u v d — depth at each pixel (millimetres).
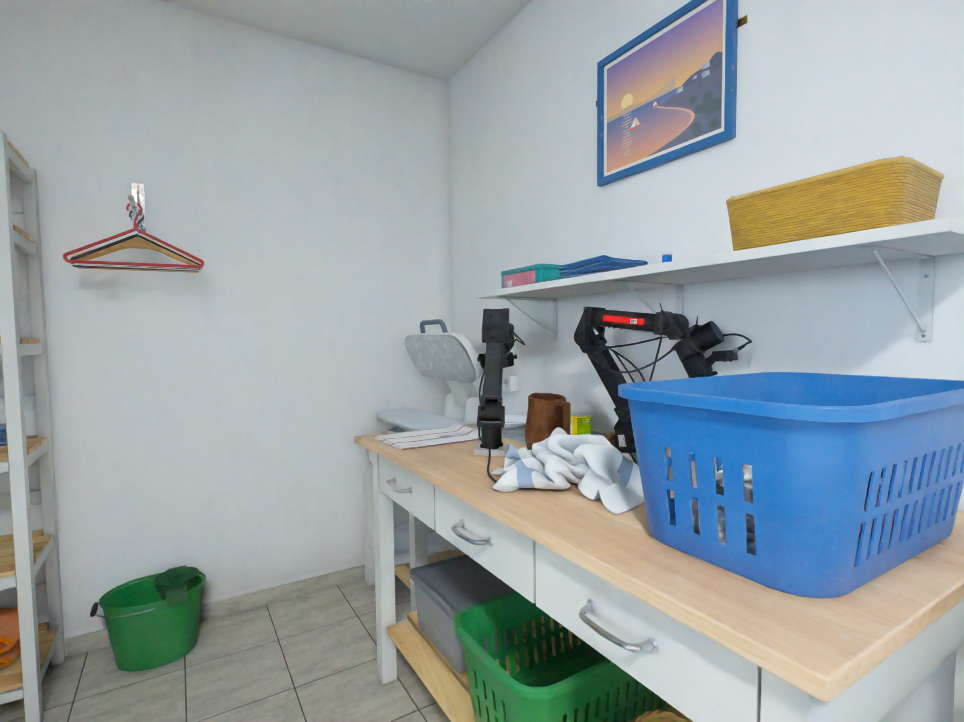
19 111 1830
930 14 992
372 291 2540
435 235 2707
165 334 2090
